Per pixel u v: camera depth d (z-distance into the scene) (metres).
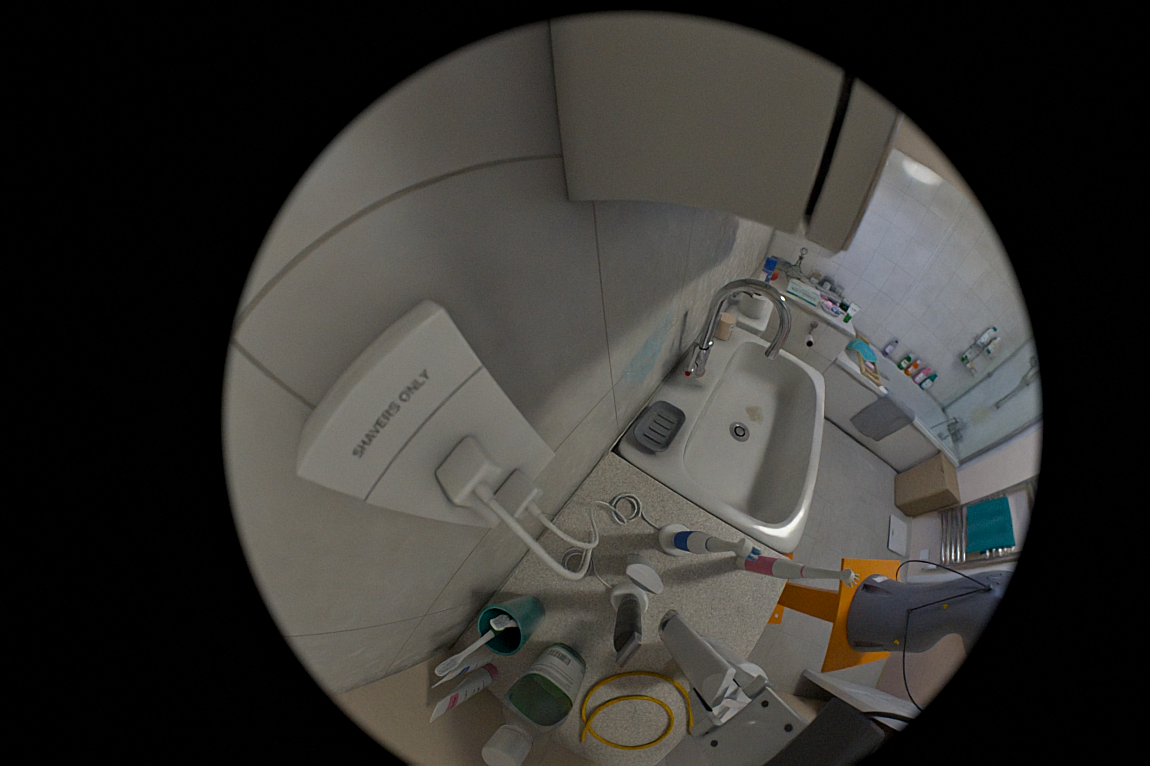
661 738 0.128
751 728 0.051
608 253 0.147
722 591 0.278
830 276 1.096
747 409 0.629
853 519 0.990
